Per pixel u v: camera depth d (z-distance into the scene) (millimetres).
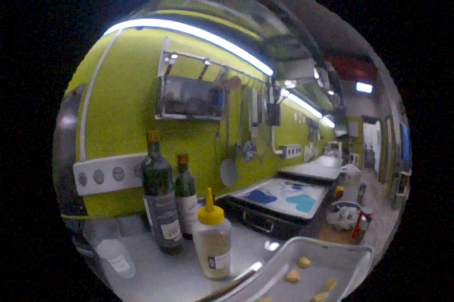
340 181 995
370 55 970
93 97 227
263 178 844
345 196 702
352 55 2016
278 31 443
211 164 580
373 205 1682
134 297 87
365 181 3152
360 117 3236
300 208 459
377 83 1822
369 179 3253
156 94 311
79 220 182
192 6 241
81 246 98
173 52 342
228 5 265
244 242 377
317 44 2608
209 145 563
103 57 177
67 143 163
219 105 432
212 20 380
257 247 351
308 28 1928
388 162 2410
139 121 369
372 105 2684
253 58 596
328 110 1396
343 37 1411
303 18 1521
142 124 378
